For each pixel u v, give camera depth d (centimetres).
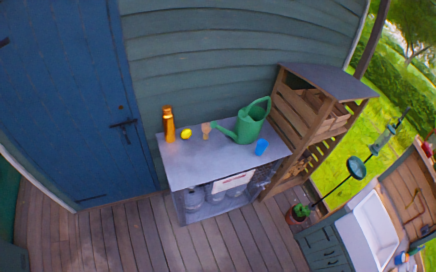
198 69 95.0
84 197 155.6
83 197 155.0
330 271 104.5
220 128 95.5
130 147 126.0
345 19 80.7
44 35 49.6
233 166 104.9
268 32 86.0
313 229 127.9
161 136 118.3
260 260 147.0
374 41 72.5
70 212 169.6
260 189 156.0
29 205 167.1
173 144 114.3
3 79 51.3
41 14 41.4
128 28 65.3
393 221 73.6
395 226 70.7
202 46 84.3
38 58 55.8
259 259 147.7
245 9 71.5
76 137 101.1
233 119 129.6
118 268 139.7
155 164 152.1
